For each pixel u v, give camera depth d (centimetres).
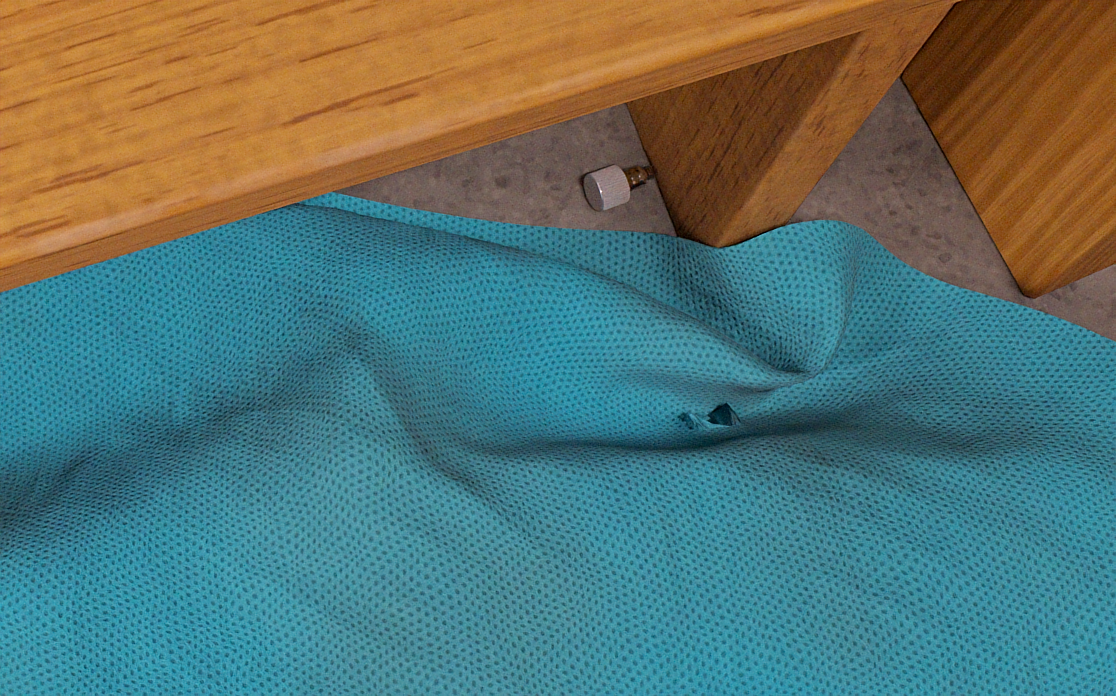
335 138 42.9
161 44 43.5
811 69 52.5
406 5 43.6
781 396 64.5
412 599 56.8
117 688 56.7
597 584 57.1
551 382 62.7
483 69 43.2
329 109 43.1
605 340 62.0
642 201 66.4
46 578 58.2
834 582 57.0
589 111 44.5
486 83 43.1
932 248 65.8
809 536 57.4
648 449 59.7
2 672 57.2
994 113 62.7
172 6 43.7
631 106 66.7
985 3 60.8
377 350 59.6
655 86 44.3
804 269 62.1
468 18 43.5
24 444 63.7
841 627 56.7
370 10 43.6
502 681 56.3
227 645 57.4
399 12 43.6
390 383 59.0
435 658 56.4
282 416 59.7
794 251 62.2
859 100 53.5
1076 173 59.8
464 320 61.5
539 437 61.0
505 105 43.1
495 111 43.1
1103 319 65.1
